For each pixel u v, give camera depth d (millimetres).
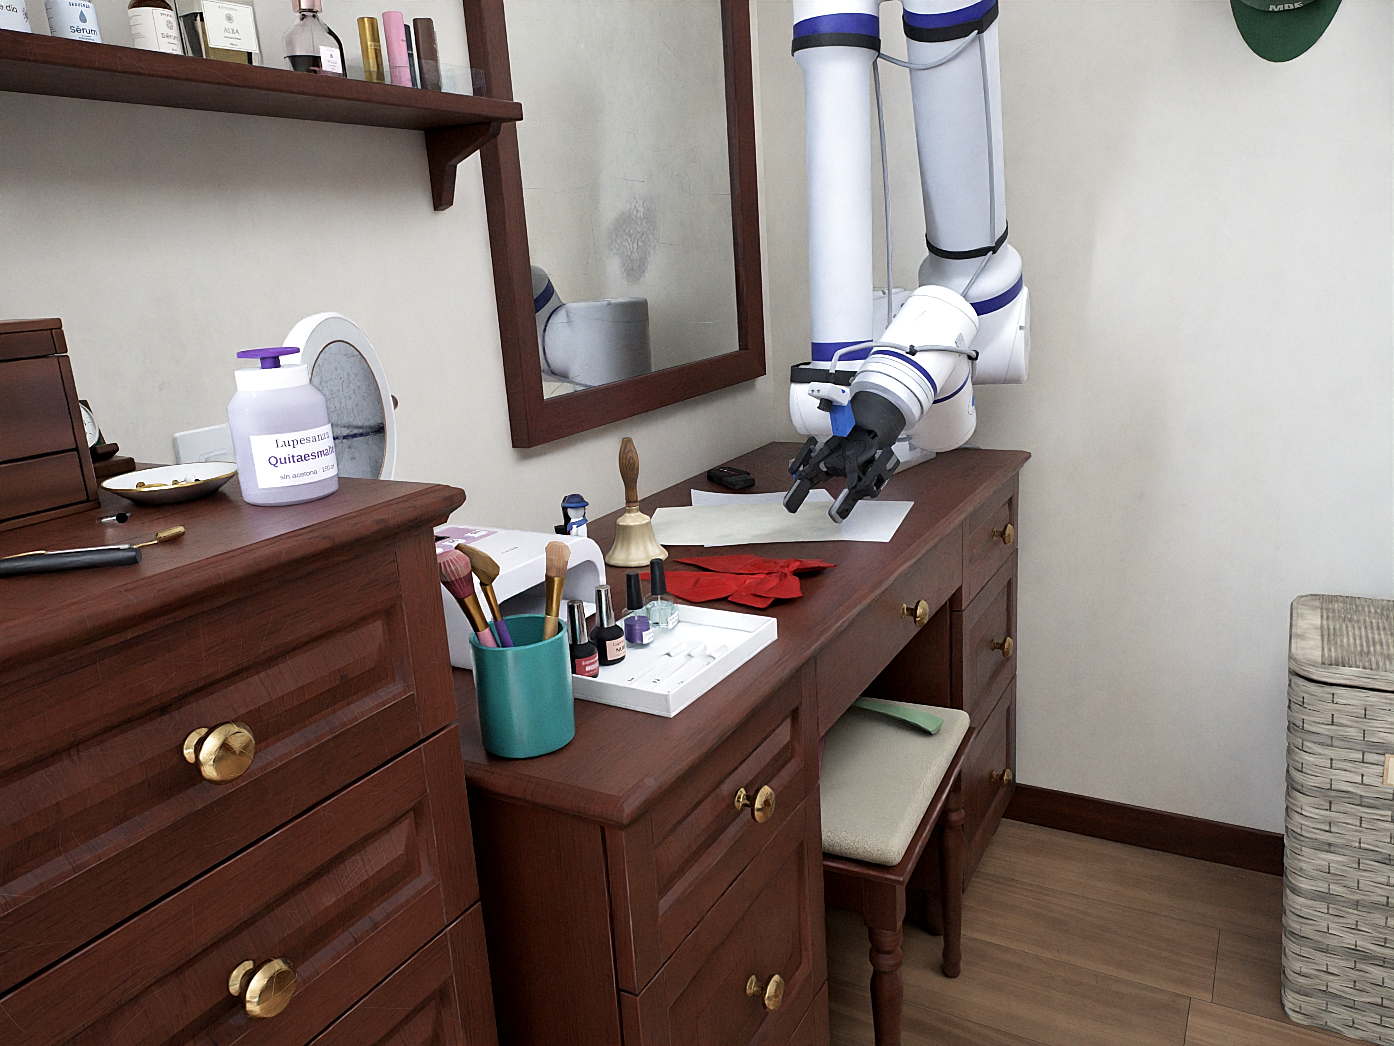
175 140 975
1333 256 1614
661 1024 858
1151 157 1699
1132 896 1838
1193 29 1630
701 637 1062
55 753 522
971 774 1740
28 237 870
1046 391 1868
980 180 1472
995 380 1690
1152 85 1675
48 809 515
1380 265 1588
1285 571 1753
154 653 556
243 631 602
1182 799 1930
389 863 717
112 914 546
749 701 927
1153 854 1955
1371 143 1558
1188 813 1931
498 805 844
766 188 2031
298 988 656
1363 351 1625
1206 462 1770
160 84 851
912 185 1894
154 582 542
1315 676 1390
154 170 959
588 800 775
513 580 1035
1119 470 1841
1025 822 2080
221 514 675
